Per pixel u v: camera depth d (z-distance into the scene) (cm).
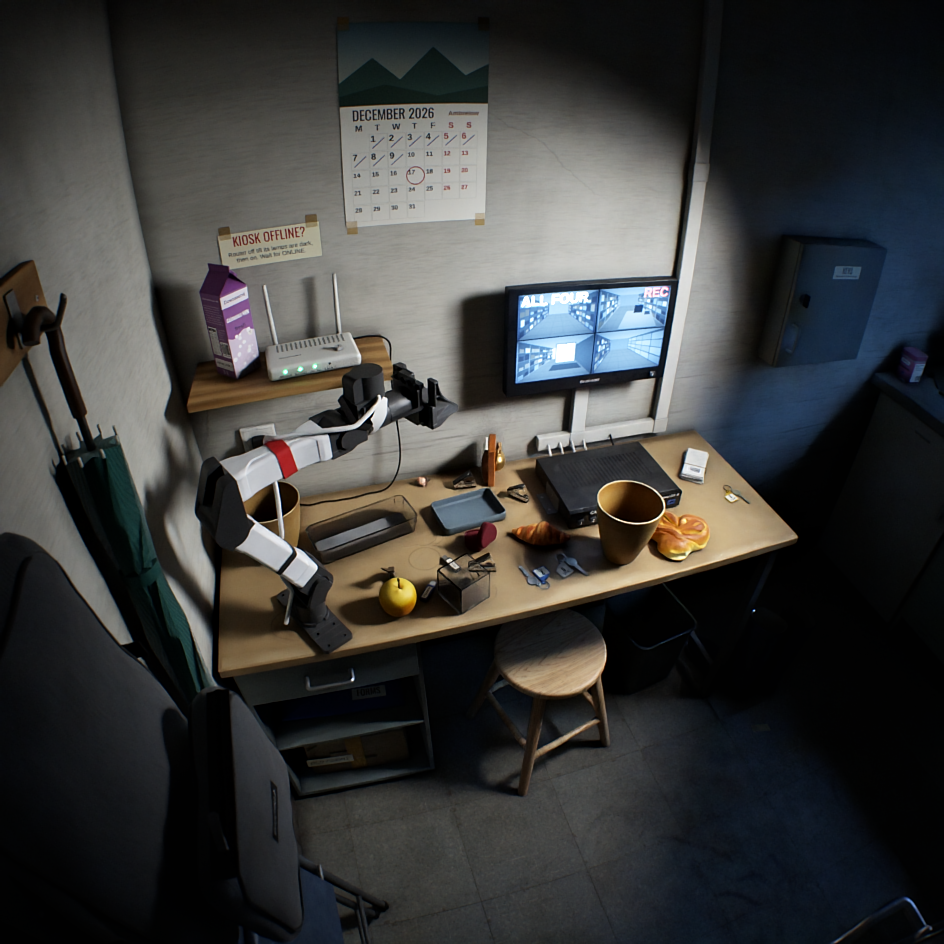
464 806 157.0
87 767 30.1
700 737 172.0
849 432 204.5
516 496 151.6
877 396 197.4
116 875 28.4
